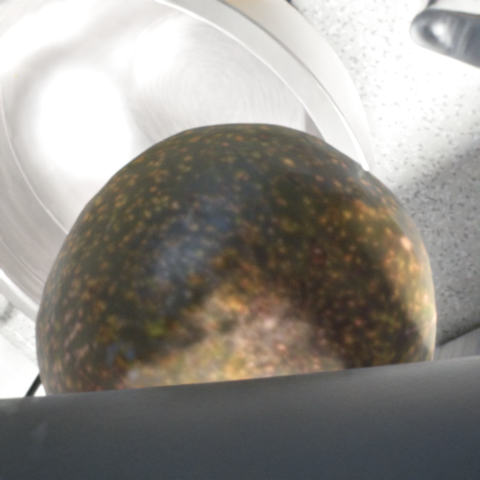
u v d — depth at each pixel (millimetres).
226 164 125
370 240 124
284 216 119
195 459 56
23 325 647
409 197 522
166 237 119
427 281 133
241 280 116
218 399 63
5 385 630
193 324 115
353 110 404
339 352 119
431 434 55
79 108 548
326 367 119
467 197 507
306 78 355
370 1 454
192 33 506
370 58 475
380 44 468
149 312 116
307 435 57
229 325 115
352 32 469
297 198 121
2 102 509
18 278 519
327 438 56
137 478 55
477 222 515
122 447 58
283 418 59
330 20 470
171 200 123
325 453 55
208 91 528
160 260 118
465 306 557
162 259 118
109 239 125
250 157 125
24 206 539
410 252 129
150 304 116
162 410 62
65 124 549
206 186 122
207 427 59
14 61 496
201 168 125
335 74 399
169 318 115
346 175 128
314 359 118
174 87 535
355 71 484
